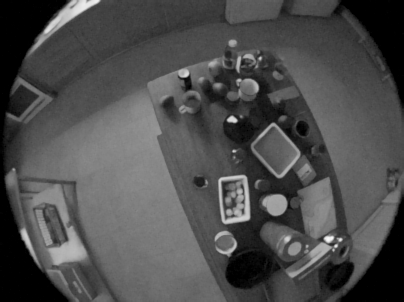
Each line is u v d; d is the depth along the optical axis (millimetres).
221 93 841
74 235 1263
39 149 1649
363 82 1705
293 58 1749
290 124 809
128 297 1342
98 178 1573
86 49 1411
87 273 1191
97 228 1487
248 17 1728
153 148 1608
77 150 1627
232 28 1833
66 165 1603
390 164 1494
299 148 833
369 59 1796
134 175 1571
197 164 833
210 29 1834
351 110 1633
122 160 1596
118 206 1525
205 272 1406
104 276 1387
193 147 846
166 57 1772
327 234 749
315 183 796
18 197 672
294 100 872
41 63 1135
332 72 1721
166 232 1481
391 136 1561
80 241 1254
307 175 805
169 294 1360
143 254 1444
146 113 1666
